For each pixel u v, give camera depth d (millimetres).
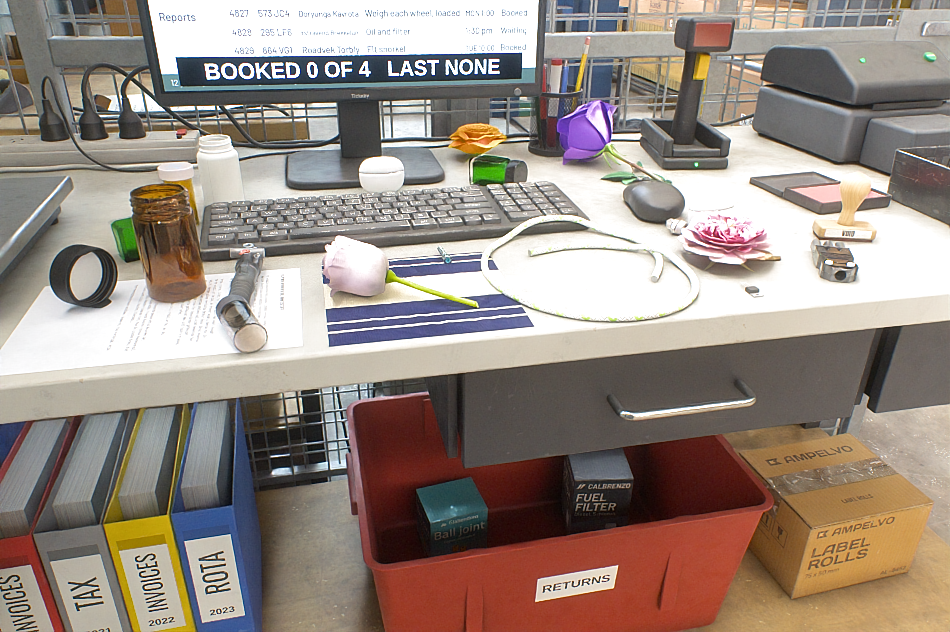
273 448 1528
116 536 948
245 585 1033
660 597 1118
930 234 871
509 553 984
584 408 732
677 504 1318
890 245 838
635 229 876
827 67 1123
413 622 1016
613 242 837
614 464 1314
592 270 765
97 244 810
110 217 887
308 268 760
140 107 1421
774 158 1170
